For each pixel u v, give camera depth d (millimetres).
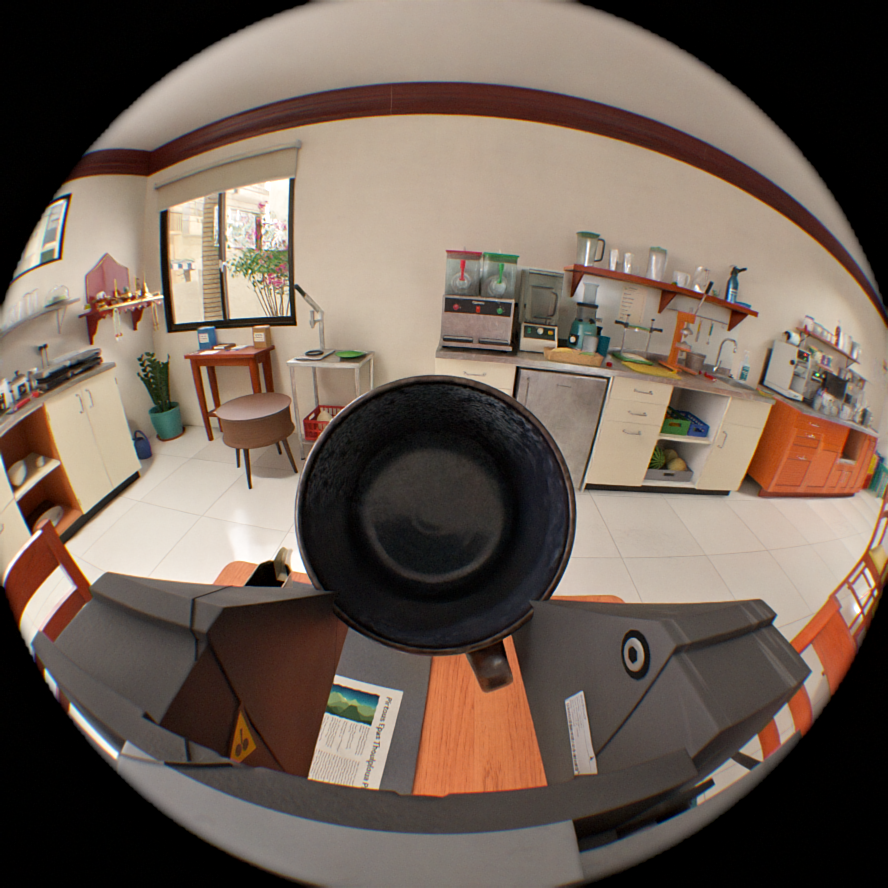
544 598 95
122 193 1490
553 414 1922
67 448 1244
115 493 1702
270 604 52
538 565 113
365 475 170
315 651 75
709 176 1556
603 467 2057
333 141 1704
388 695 375
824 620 282
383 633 95
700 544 1693
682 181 1628
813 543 1572
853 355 1786
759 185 1445
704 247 1826
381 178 1834
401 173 1815
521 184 1806
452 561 168
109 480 1601
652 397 1822
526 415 106
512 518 168
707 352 2177
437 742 324
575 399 1870
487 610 116
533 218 1905
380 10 629
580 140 1613
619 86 1123
